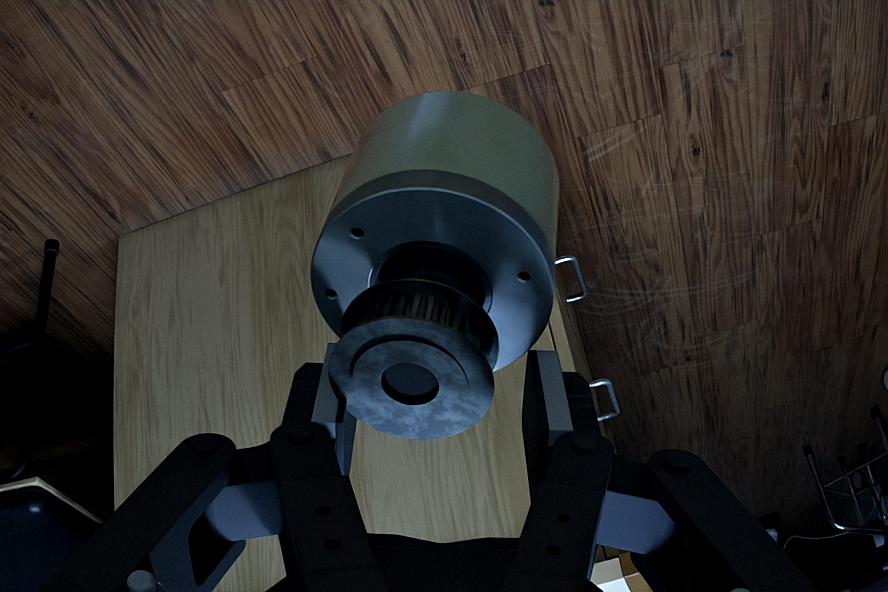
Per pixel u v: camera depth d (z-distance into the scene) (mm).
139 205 1494
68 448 2152
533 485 208
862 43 1442
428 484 1190
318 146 1462
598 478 182
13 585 1509
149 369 1394
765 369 2426
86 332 1765
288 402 209
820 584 4103
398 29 1290
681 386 2415
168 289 1458
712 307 2099
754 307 2134
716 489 180
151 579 148
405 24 1285
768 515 3561
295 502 162
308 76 1334
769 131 1608
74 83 1245
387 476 1210
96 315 1725
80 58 1210
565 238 1783
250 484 182
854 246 1984
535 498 167
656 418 2557
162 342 1411
